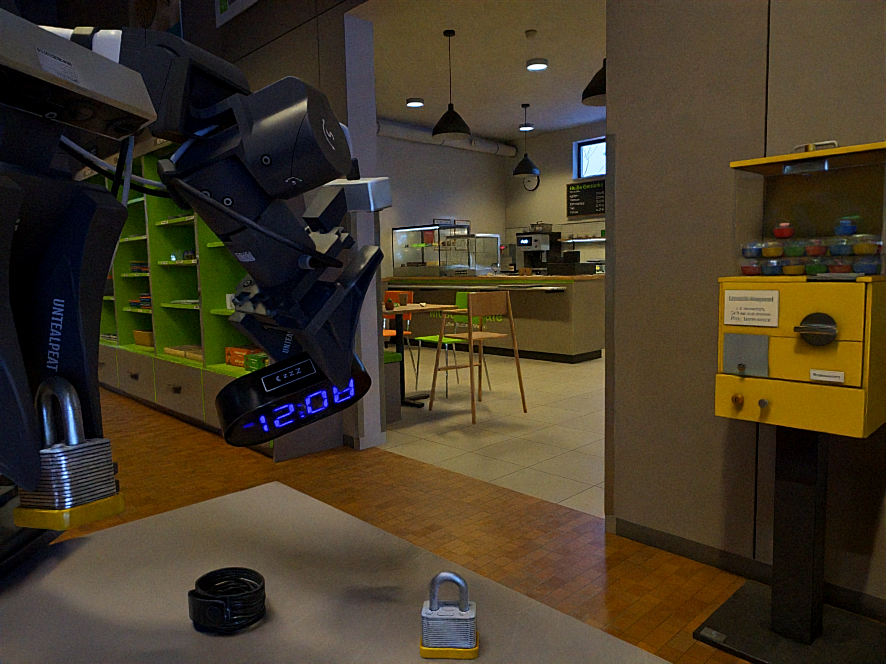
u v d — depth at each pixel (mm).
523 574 2096
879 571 1773
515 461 3304
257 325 536
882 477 1748
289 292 474
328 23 3442
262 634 494
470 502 2745
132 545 661
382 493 2879
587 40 5516
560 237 9294
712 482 2100
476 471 3157
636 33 2160
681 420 2161
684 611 1853
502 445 3603
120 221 293
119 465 3391
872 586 1788
